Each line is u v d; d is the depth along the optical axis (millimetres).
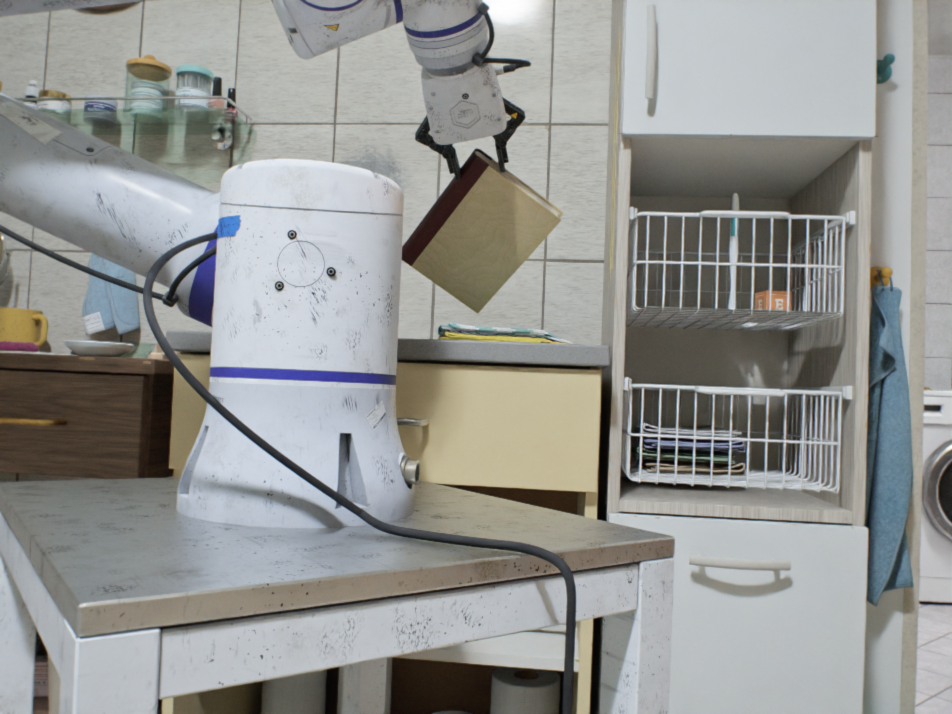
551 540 573
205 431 636
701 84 1064
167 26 1524
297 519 579
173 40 1521
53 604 431
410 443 1042
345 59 1481
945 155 3662
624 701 592
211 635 400
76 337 1516
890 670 1218
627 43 1077
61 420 1076
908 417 1173
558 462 1020
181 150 1509
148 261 814
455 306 1437
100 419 1081
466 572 492
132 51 1530
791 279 1309
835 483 1103
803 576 1021
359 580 448
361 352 626
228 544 511
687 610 1035
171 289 779
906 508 1160
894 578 1190
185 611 390
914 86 1252
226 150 1499
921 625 2752
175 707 1088
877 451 1189
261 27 1502
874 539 1178
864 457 1036
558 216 1136
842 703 1008
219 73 1508
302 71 1489
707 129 1060
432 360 1042
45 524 548
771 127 1051
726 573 1032
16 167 785
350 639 446
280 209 608
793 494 1209
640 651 585
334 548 513
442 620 483
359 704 928
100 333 1511
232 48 1507
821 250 1201
